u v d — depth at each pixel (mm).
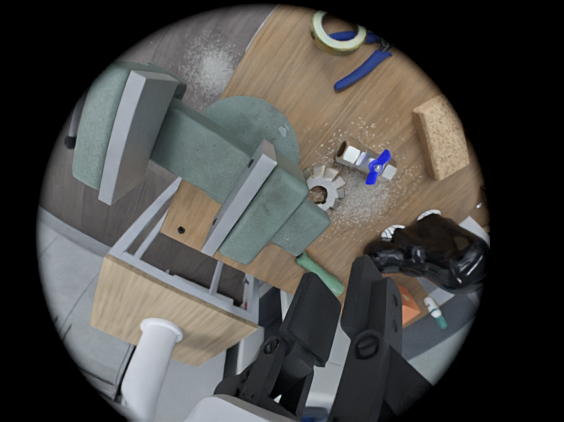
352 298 75
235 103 225
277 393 88
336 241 365
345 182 298
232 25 708
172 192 680
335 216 334
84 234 1356
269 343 93
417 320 532
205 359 668
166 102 151
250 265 402
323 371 530
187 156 190
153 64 178
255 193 148
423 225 306
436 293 353
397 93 224
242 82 225
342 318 72
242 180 158
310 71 217
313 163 283
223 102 227
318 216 199
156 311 497
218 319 510
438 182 292
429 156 253
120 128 120
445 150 235
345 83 215
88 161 134
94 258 1239
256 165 136
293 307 97
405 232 314
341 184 289
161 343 485
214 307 493
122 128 120
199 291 497
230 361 1492
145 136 150
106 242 1400
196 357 661
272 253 383
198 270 1552
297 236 213
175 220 341
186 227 350
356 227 346
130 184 173
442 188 298
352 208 324
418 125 237
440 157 242
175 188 706
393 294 79
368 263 89
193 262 1502
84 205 1215
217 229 167
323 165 275
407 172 286
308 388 86
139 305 484
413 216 331
